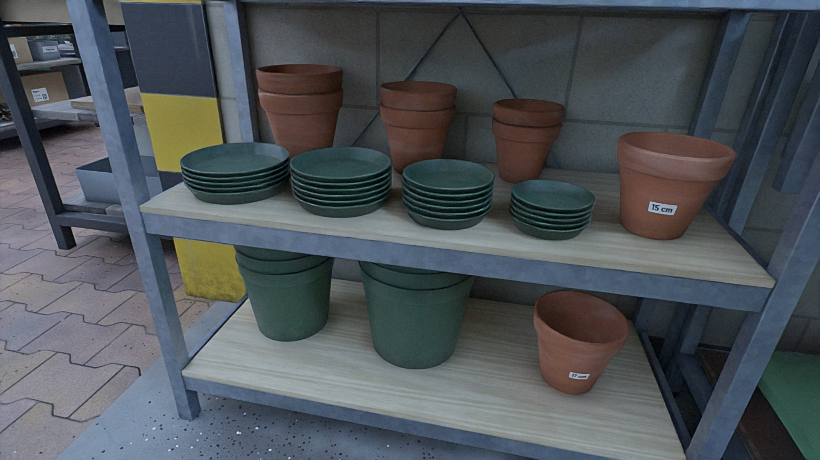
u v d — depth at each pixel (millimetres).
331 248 701
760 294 588
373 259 693
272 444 917
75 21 626
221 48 1033
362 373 908
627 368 937
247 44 1005
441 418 812
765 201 925
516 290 1138
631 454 754
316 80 839
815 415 710
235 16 959
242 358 939
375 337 935
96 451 894
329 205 700
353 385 878
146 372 1088
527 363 944
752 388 644
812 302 992
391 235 667
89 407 990
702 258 623
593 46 872
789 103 759
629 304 1088
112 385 1049
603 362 810
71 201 1596
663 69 864
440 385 883
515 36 894
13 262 1532
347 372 909
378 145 1052
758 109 820
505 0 508
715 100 836
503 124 823
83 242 1670
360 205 704
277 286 896
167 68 1068
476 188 656
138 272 1492
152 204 750
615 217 743
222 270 1301
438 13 905
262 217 713
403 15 921
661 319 1087
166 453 893
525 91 933
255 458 887
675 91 875
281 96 840
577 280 635
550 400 855
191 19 1005
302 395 856
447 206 662
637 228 677
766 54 801
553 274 639
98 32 636
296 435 937
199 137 1130
